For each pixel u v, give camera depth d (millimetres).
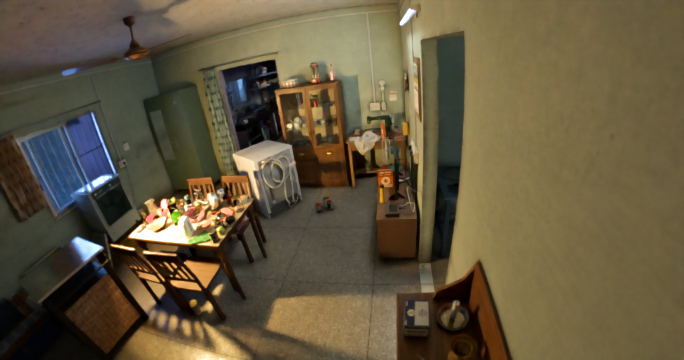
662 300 146
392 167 3516
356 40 3519
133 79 3560
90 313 1544
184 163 4286
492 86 574
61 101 2366
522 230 459
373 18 3344
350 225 3306
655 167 164
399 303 820
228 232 2122
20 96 1843
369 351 1809
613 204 222
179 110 3814
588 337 238
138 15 1574
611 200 226
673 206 145
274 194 3569
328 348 1863
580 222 283
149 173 4019
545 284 361
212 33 3490
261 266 2772
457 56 2283
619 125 208
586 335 242
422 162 2133
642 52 162
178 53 3825
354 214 3511
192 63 3894
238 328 2057
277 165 3497
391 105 3907
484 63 603
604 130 232
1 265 1613
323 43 3588
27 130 1960
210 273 2104
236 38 3651
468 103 785
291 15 3392
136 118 3699
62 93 2367
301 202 3924
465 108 823
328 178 4190
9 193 1736
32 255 1963
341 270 2634
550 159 358
